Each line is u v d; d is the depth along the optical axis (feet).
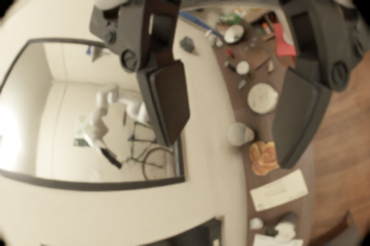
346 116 1.208
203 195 1.279
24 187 0.288
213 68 2.335
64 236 0.374
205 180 1.360
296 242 0.643
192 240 0.996
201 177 1.339
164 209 0.980
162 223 0.917
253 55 1.526
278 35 1.184
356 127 0.870
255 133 1.573
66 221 0.455
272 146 1.237
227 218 1.388
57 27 0.620
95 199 0.682
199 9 2.850
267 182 1.319
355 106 0.869
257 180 1.448
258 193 1.386
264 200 1.284
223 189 1.494
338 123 1.474
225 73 2.075
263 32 3.041
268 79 1.407
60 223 0.410
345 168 1.094
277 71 1.276
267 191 1.283
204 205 1.244
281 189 1.126
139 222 0.811
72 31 0.782
